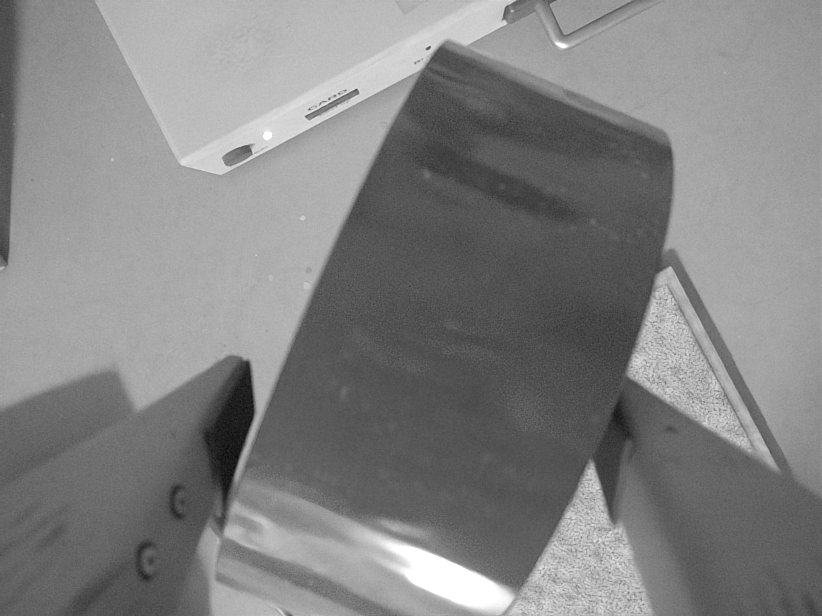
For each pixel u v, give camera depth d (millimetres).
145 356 403
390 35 313
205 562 416
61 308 403
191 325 400
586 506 392
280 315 396
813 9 360
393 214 107
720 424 382
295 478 109
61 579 75
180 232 394
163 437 101
